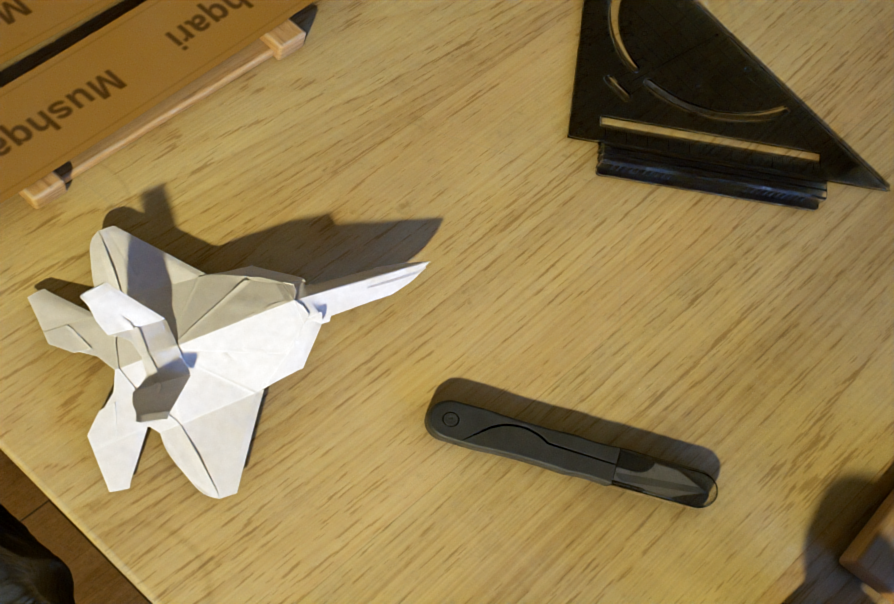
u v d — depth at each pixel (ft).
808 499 1.638
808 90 1.954
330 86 1.816
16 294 1.594
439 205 1.753
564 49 1.915
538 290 1.717
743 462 1.648
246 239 1.682
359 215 1.726
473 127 1.822
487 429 1.595
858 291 1.798
